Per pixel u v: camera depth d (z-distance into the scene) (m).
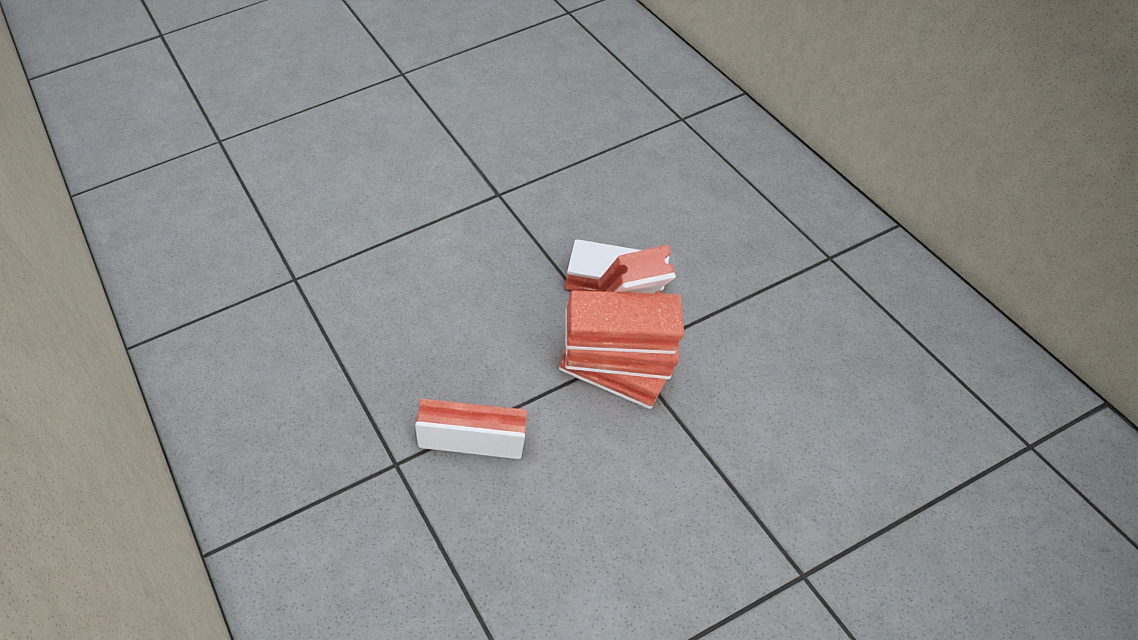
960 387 0.945
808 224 1.093
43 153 1.160
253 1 1.455
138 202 1.193
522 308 1.045
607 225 1.114
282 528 0.900
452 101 1.274
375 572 0.865
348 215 1.154
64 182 1.229
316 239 1.132
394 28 1.386
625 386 0.950
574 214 1.129
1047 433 0.907
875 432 0.920
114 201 1.197
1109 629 0.790
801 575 0.839
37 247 0.821
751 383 0.964
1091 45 0.775
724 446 0.921
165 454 0.961
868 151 1.079
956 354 0.969
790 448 0.915
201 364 1.027
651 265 0.852
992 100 0.890
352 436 0.957
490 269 1.084
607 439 0.935
